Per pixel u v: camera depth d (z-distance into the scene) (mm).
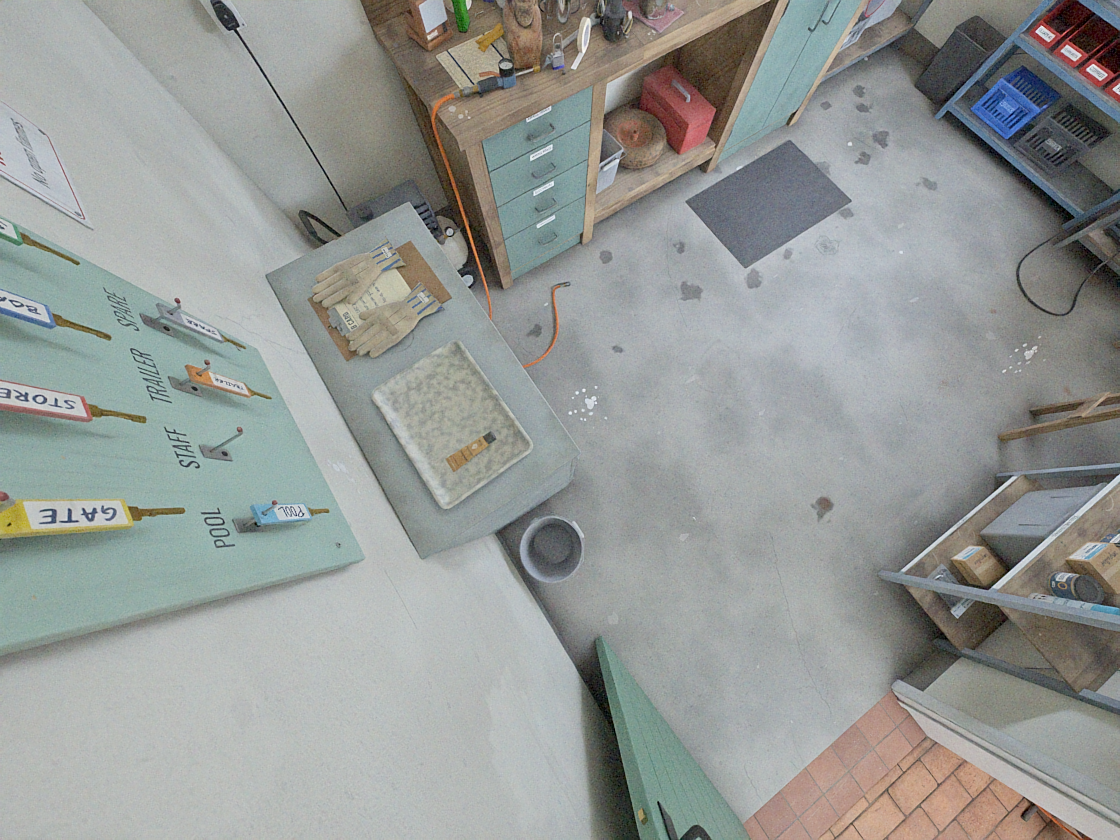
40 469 260
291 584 444
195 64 1152
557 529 1763
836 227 2186
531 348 1987
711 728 1577
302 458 562
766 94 1961
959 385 1956
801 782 1535
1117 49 1891
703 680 1620
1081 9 1912
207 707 295
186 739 272
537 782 696
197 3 1063
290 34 1213
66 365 320
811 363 1980
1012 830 1504
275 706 343
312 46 1264
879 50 2529
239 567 355
